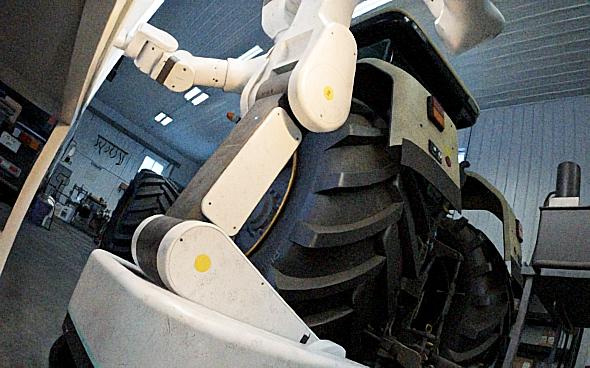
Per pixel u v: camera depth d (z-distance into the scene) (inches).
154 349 16.20
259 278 26.30
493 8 22.08
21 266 64.30
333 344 29.66
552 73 209.44
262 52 331.48
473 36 23.80
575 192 44.36
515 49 210.76
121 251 205.75
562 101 221.50
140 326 16.73
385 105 130.55
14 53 33.54
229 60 36.49
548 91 225.85
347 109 31.46
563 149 206.83
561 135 212.76
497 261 125.68
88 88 35.00
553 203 45.82
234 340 17.56
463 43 24.35
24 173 166.64
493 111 273.06
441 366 105.35
